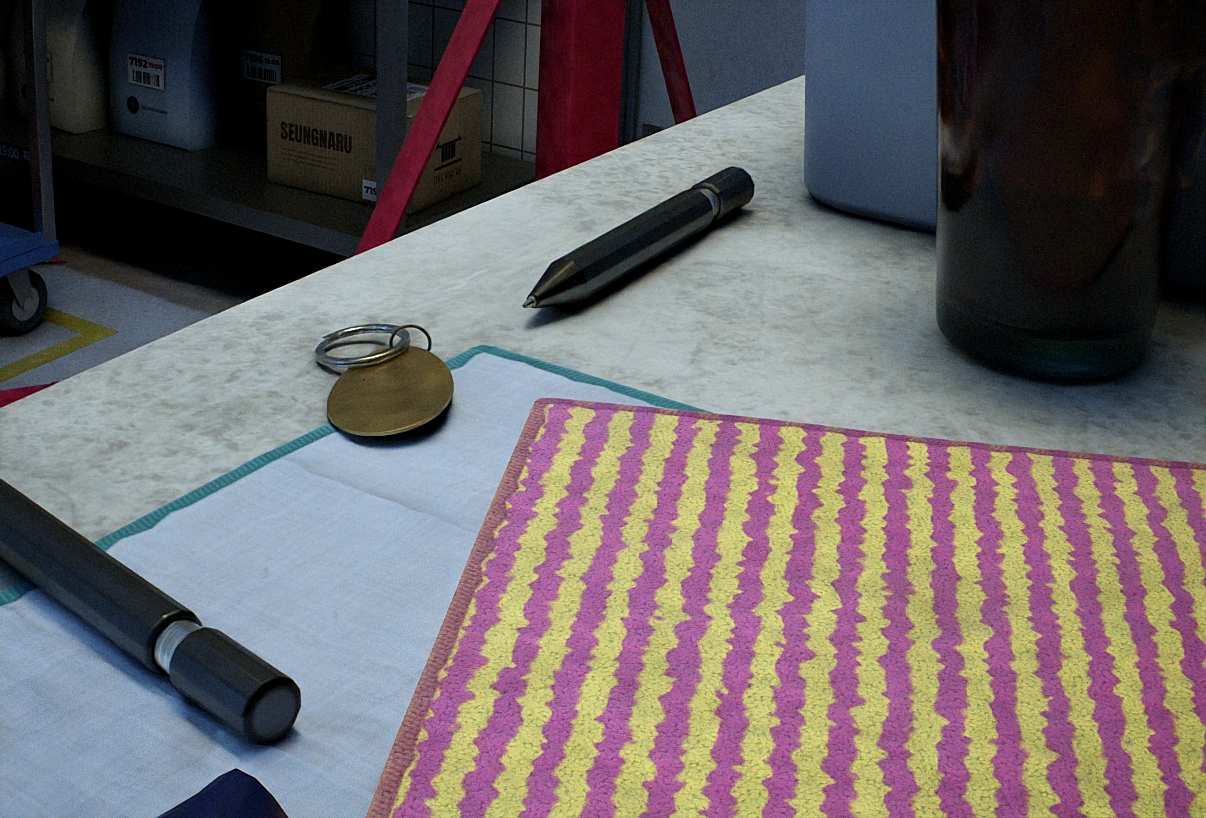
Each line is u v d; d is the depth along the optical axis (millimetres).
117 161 2885
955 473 432
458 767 320
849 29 577
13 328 2722
